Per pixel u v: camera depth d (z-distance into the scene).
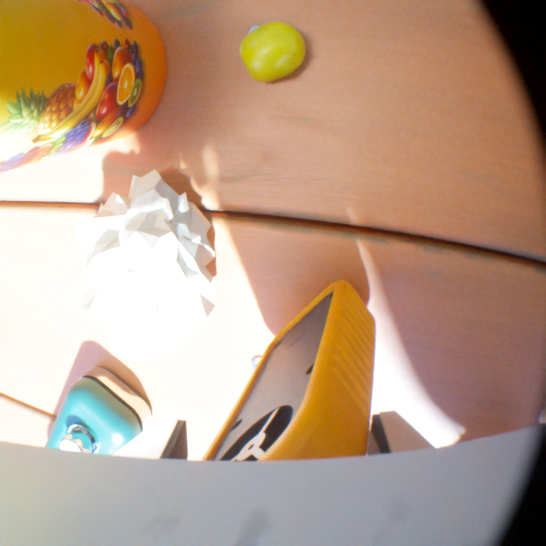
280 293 0.168
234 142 0.161
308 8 0.124
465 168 0.105
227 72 0.153
